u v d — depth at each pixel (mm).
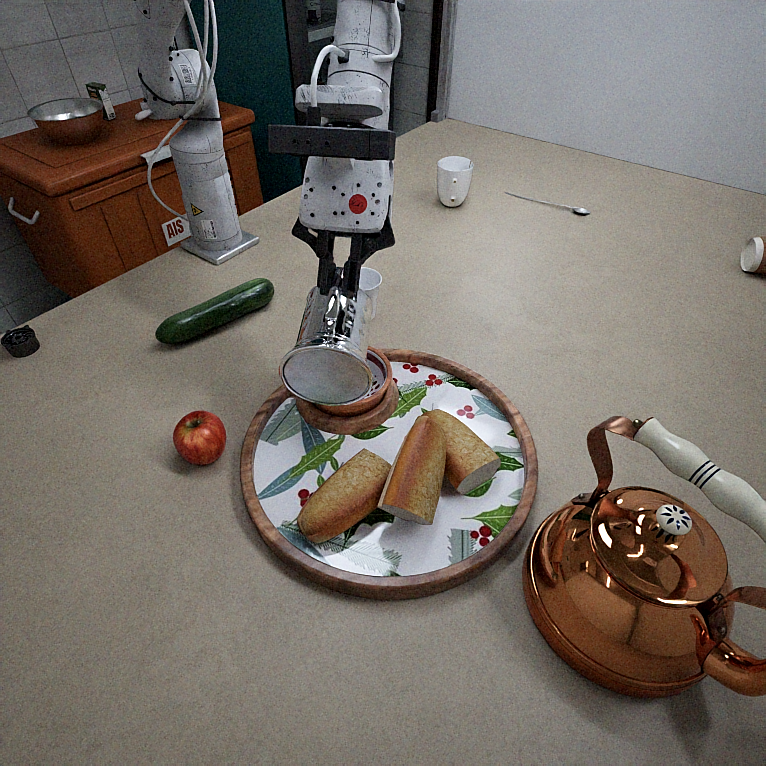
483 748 452
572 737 458
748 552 584
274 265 1006
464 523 595
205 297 929
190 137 886
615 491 503
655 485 648
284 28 1826
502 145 1458
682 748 453
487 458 611
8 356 813
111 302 916
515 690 484
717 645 447
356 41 529
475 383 748
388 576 534
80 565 569
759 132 1181
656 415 732
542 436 703
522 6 1323
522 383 776
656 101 1266
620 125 1343
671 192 1248
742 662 429
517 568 569
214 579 558
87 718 466
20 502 625
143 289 945
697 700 479
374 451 669
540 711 472
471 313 899
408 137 1499
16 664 497
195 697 478
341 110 515
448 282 967
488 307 912
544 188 1260
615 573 444
